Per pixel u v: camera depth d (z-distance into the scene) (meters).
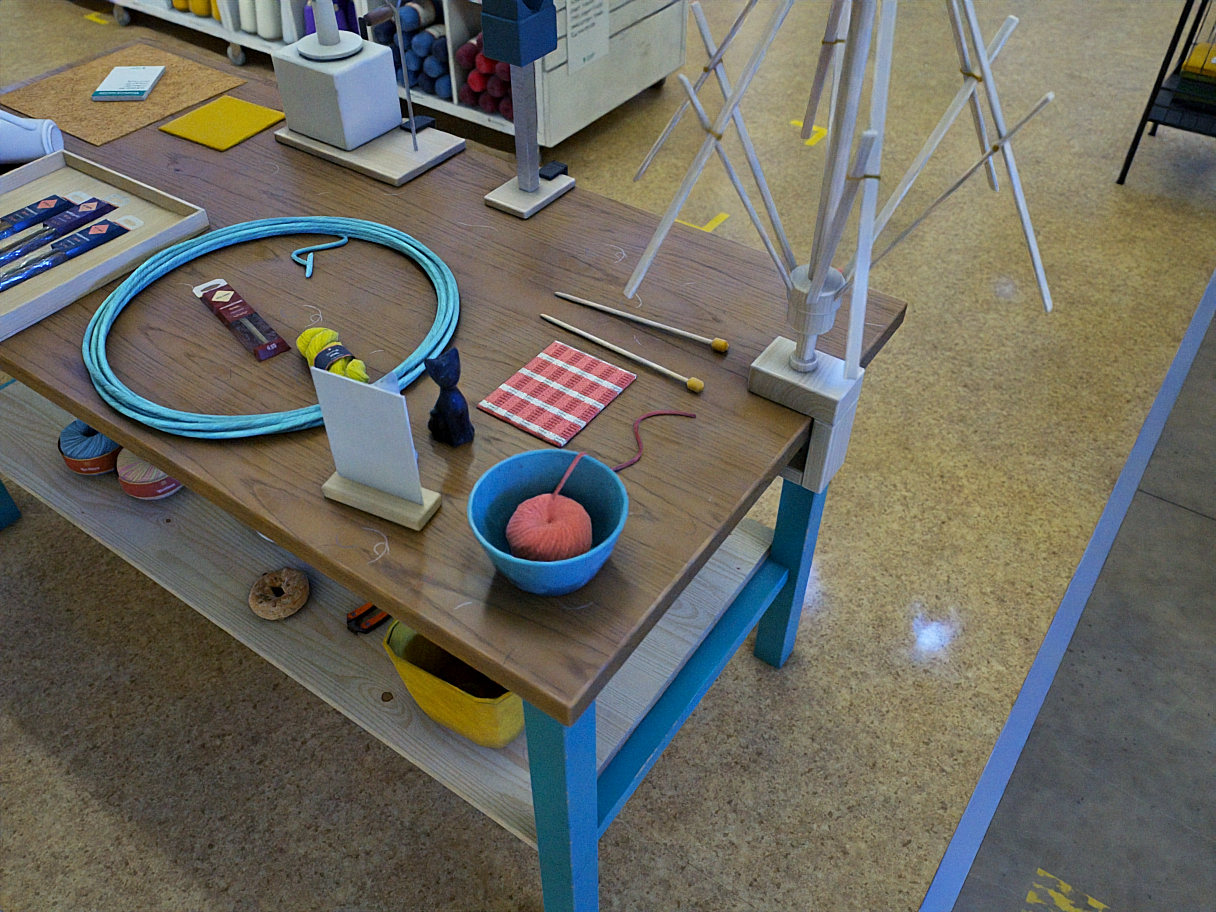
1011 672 1.789
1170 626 1.863
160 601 1.904
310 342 1.192
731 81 3.641
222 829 1.575
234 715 1.724
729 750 1.676
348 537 1.006
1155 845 1.557
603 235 1.426
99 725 1.710
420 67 3.190
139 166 1.575
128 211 1.464
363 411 0.957
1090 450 2.212
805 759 1.664
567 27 2.873
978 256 2.788
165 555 1.607
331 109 1.537
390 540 1.003
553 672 0.890
